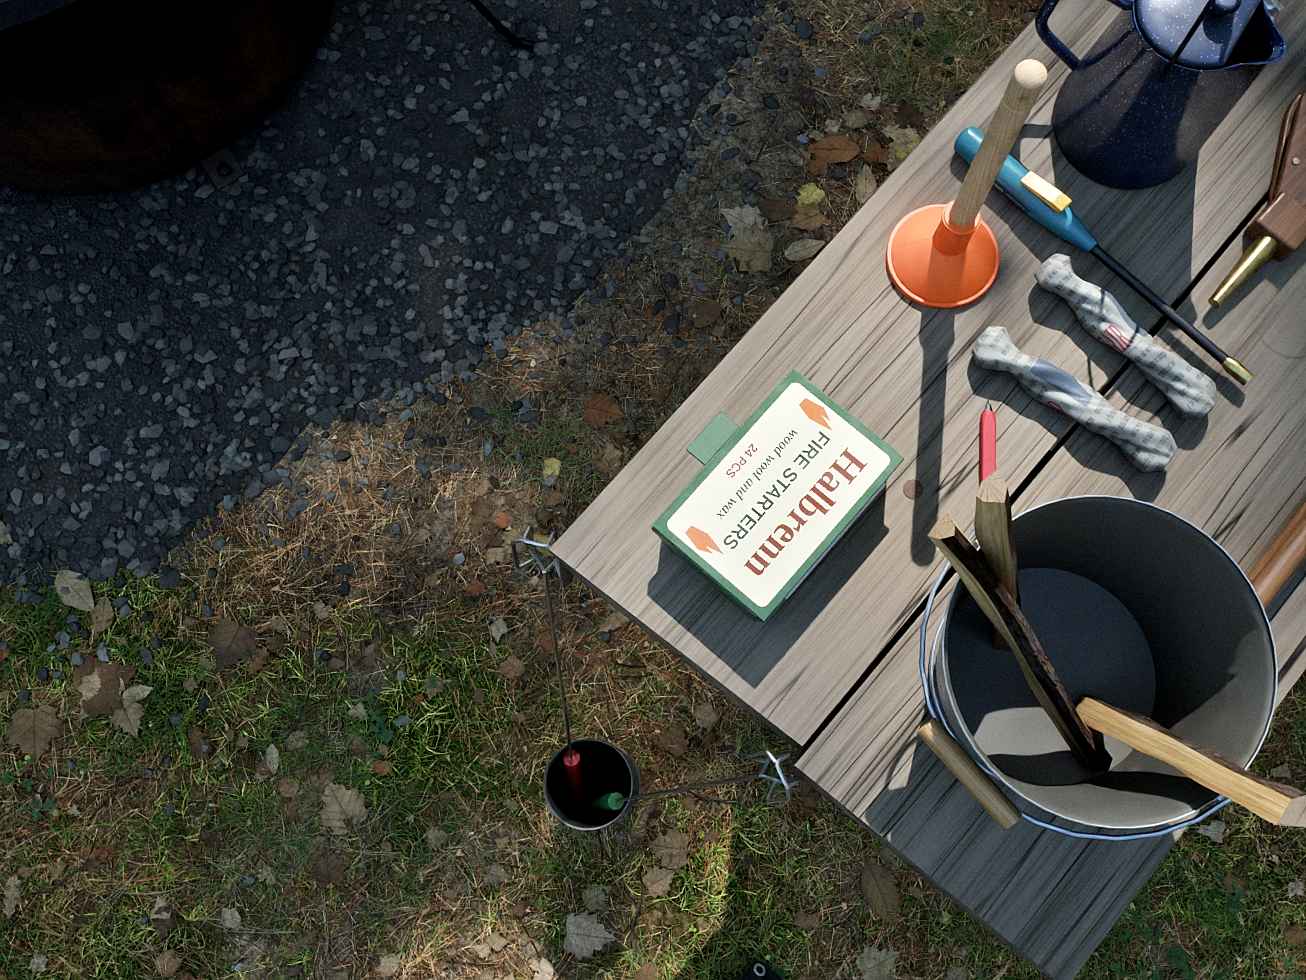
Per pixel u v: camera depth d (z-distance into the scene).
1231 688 0.911
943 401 1.095
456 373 1.927
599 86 2.042
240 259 1.979
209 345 1.945
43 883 1.756
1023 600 1.038
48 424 1.919
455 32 2.070
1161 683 1.011
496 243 1.978
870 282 1.122
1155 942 1.714
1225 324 1.107
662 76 2.044
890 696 1.035
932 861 1.003
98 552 1.868
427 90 2.045
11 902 1.750
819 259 1.128
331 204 1.999
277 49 1.956
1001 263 1.125
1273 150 1.146
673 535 1.013
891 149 2.004
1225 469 1.076
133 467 1.901
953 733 1.013
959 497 1.074
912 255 1.102
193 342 1.945
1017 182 1.113
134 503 1.887
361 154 2.017
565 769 1.597
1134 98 1.029
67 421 1.920
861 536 1.067
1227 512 1.067
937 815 1.012
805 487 1.021
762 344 1.110
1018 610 0.893
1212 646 0.938
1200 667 0.955
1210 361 1.100
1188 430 1.085
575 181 2.002
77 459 1.904
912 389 1.098
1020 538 0.949
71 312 1.962
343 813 1.772
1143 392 1.094
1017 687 1.021
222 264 1.978
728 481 1.023
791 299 1.120
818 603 1.054
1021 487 1.199
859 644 1.046
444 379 1.924
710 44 2.057
